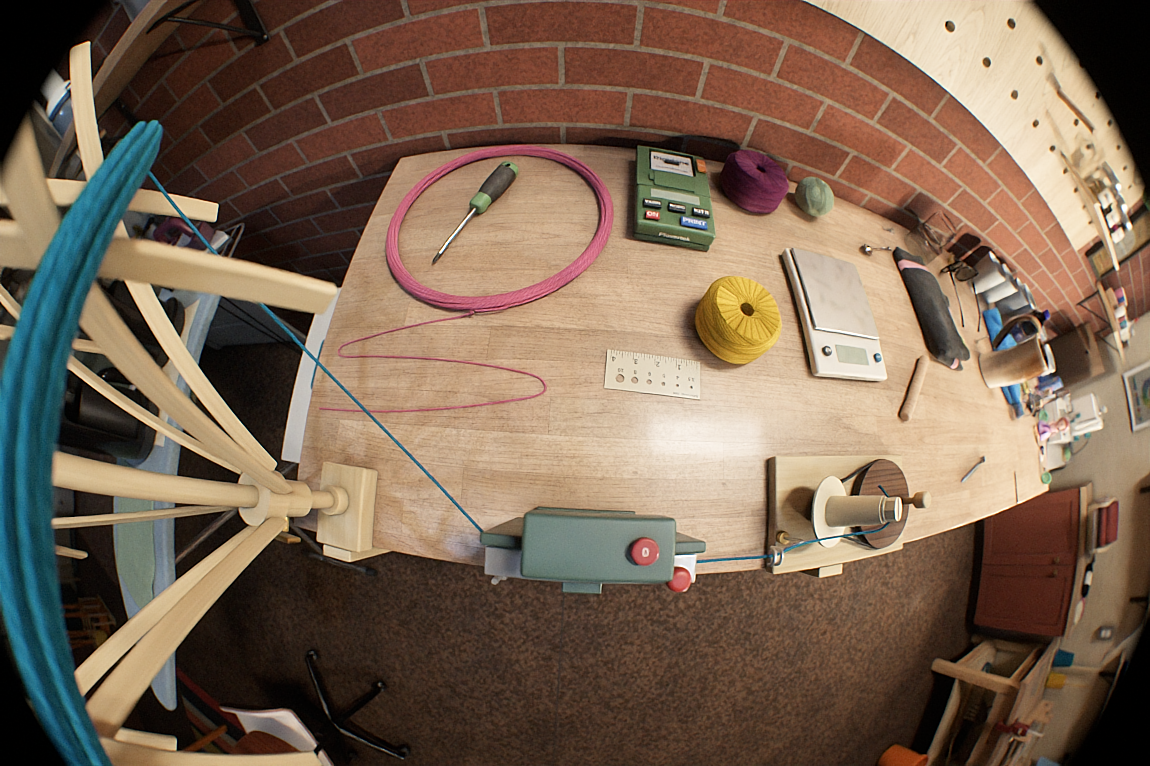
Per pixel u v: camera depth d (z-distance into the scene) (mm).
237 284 71
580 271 404
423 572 1110
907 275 417
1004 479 326
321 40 223
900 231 467
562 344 391
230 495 166
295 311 1061
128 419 278
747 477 352
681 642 1038
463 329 398
